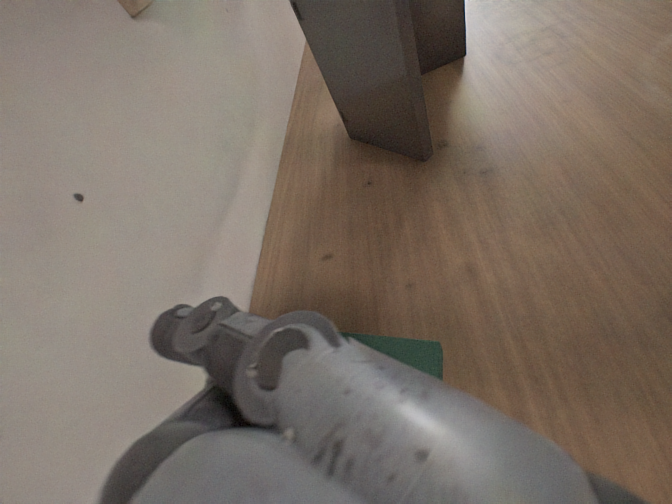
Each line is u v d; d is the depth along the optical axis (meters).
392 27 0.190
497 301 0.186
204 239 0.263
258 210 0.360
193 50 0.306
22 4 0.163
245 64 0.411
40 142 0.159
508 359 0.166
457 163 0.266
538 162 0.227
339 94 0.307
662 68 0.221
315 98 0.492
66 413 0.145
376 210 0.280
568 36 0.290
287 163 0.412
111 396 0.166
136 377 0.181
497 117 0.274
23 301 0.139
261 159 0.395
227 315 0.069
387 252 0.247
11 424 0.125
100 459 0.154
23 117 0.154
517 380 0.159
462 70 0.342
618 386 0.139
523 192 0.219
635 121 0.208
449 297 0.202
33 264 0.145
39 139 0.159
